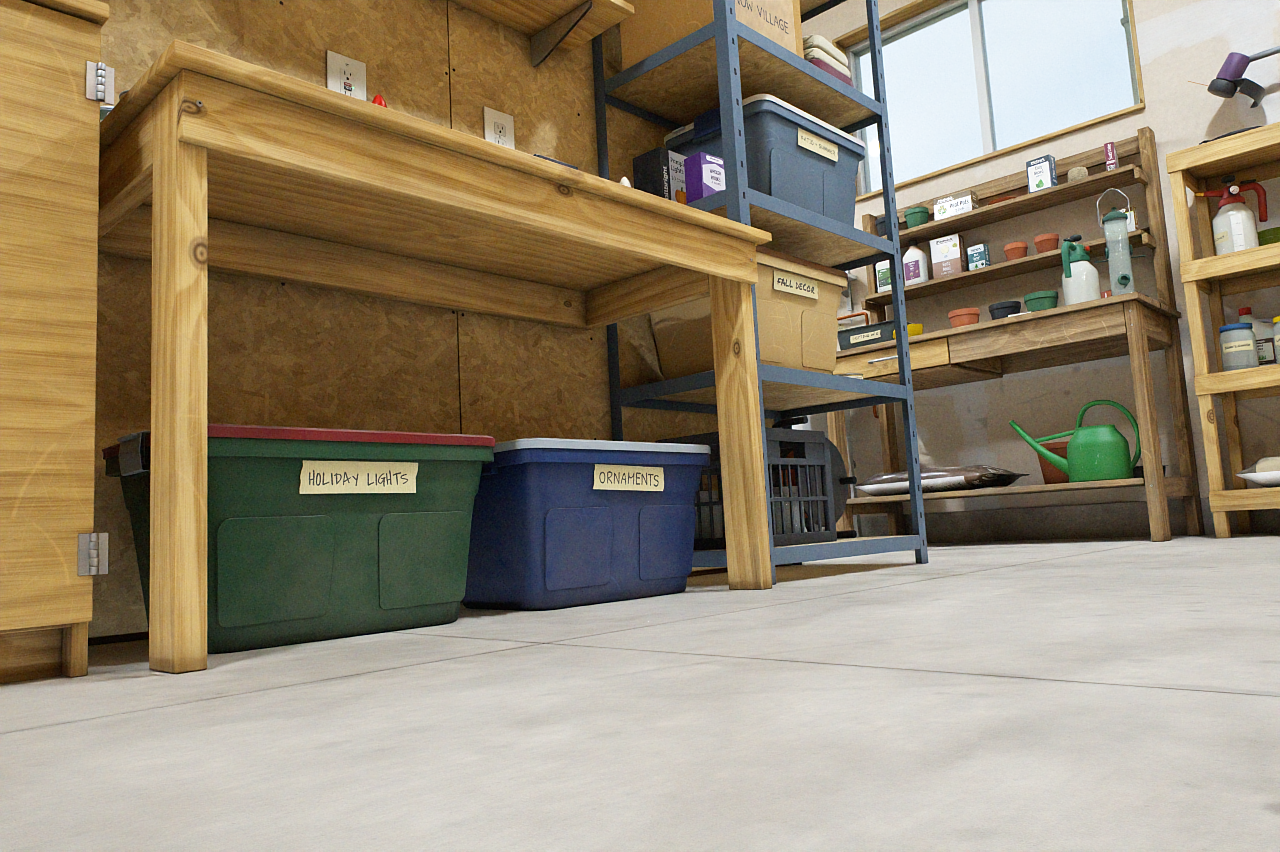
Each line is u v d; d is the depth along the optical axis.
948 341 3.660
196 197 1.151
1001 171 4.113
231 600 1.254
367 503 1.404
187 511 1.098
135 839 0.452
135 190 1.290
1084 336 3.287
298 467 1.321
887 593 1.637
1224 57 3.522
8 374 1.064
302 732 0.692
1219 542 2.814
